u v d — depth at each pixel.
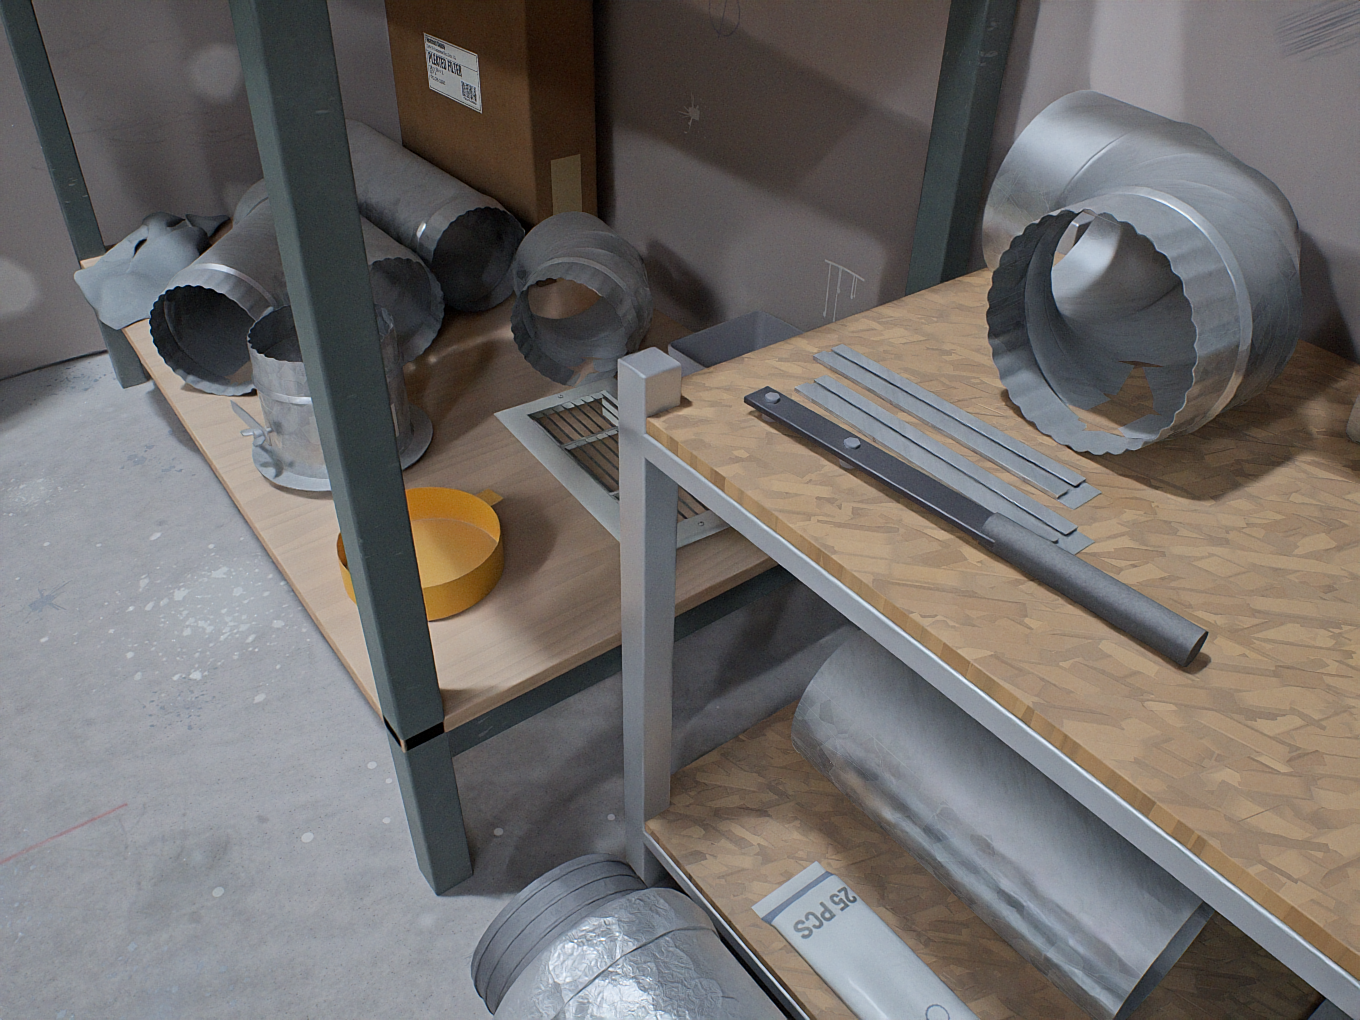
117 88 1.564
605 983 0.708
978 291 0.815
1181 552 0.558
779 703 1.168
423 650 0.788
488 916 0.947
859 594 0.540
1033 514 0.577
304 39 0.517
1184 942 0.796
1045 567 0.523
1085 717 0.462
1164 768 0.439
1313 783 0.434
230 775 1.064
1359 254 0.733
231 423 1.182
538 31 1.284
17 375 1.696
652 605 0.754
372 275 1.426
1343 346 0.766
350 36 1.745
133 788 1.045
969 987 0.790
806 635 1.256
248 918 0.935
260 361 1.015
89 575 1.304
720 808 0.920
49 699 1.136
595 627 0.932
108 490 1.449
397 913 0.946
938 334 0.754
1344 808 0.423
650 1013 0.689
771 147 1.197
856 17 1.027
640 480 0.683
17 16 1.325
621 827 1.030
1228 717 0.463
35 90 1.382
